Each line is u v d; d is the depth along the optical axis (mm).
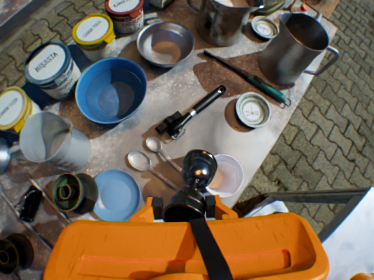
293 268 109
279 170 1330
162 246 135
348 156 1414
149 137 492
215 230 148
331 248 451
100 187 450
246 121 526
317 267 100
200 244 128
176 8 636
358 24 1940
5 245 358
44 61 419
